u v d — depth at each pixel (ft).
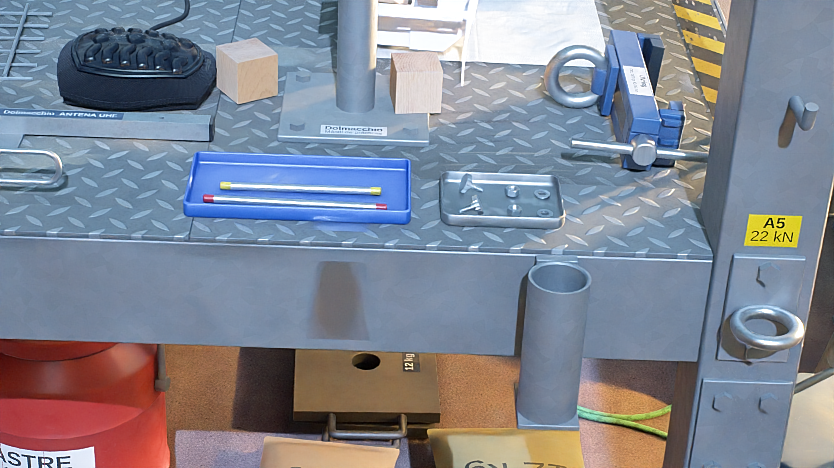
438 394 9.602
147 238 5.281
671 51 6.661
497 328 5.455
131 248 5.299
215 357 10.154
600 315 5.431
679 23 6.906
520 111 6.141
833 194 11.888
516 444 9.067
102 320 5.434
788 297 5.329
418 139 5.858
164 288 5.374
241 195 5.498
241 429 9.555
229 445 9.424
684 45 6.717
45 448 7.910
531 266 5.337
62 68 5.983
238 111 6.044
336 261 5.326
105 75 5.936
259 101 6.121
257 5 6.880
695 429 5.601
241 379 9.971
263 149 5.802
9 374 7.793
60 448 7.918
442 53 6.530
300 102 6.068
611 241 5.365
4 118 5.764
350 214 5.372
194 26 6.672
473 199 5.416
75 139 5.806
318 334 5.464
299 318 5.433
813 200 5.183
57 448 7.916
